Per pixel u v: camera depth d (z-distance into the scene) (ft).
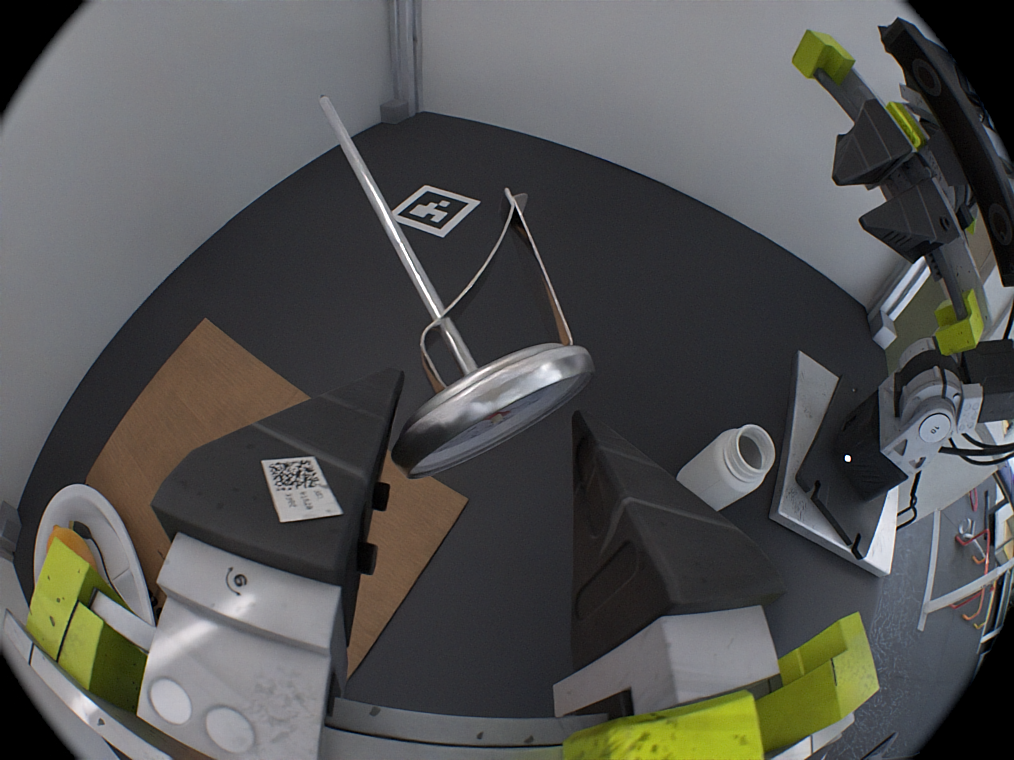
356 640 0.761
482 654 0.779
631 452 0.284
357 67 1.629
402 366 1.158
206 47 0.845
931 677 1.765
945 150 0.185
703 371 1.208
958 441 1.438
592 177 1.766
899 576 3.169
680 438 1.083
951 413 0.511
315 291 1.297
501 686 0.739
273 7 0.954
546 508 0.970
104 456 0.897
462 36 1.619
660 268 1.446
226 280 1.323
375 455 0.203
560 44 1.461
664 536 0.193
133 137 0.826
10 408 0.643
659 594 0.164
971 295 0.248
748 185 1.542
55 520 0.660
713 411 1.133
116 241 1.004
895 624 2.763
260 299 1.274
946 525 3.437
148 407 1.011
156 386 1.053
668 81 1.366
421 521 0.924
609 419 1.104
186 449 0.957
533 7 1.334
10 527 0.561
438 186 1.646
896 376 0.725
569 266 1.409
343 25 1.345
